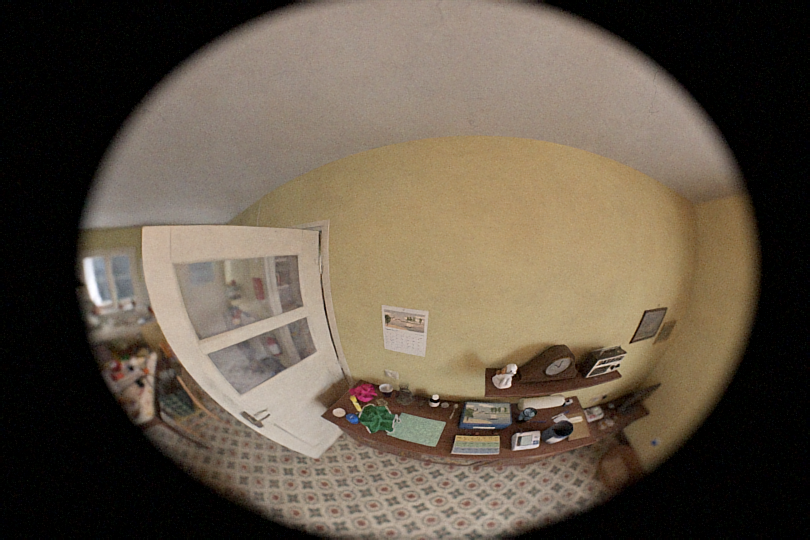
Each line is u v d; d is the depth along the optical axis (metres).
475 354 0.627
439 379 0.700
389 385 0.761
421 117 0.399
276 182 0.828
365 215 0.694
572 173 0.401
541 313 0.528
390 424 0.484
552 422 0.308
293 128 0.333
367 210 0.689
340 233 0.747
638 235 0.310
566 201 0.441
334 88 0.177
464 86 0.200
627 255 0.355
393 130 0.491
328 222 0.755
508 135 0.445
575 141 0.309
